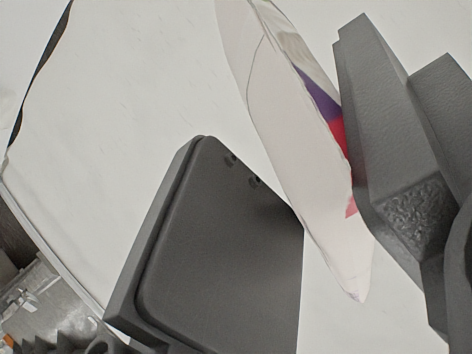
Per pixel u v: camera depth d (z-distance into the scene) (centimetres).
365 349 55.9
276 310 5.8
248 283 5.6
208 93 43.6
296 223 7.6
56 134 59.8
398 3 29.6
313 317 57.7
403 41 31.8
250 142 44.6
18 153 72.0
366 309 50.3
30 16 38.4
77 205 71.2
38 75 55.3
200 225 5.4
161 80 45.0
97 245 74.7
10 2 32.2
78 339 327.9
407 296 47.3
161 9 41.0
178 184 5.9
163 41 42.4
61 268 84.5
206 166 6.2
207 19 39.3
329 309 54.1
